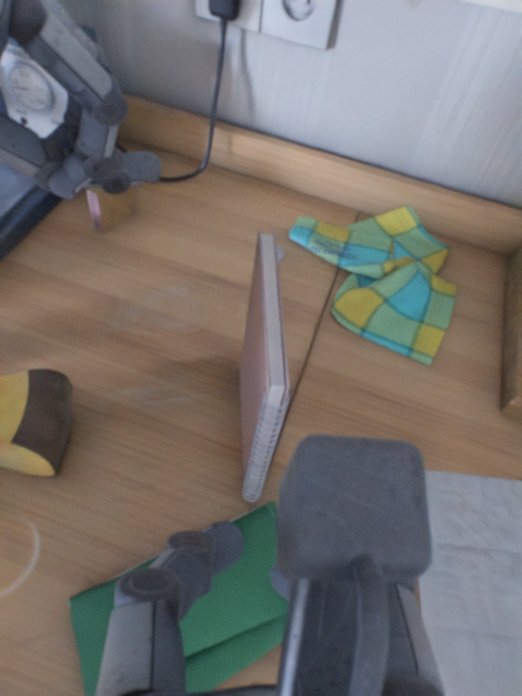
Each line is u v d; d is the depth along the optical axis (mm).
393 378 534
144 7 616
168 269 592
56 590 381
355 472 65
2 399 397
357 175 658
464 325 591
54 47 199
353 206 696
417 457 67
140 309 552
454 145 618
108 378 495
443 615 399
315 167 670
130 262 592
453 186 658
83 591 370
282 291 591
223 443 468
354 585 72
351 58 582
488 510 456
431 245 661
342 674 73
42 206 604
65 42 202
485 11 508
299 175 687
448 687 370
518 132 583
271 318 324
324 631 72
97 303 550
